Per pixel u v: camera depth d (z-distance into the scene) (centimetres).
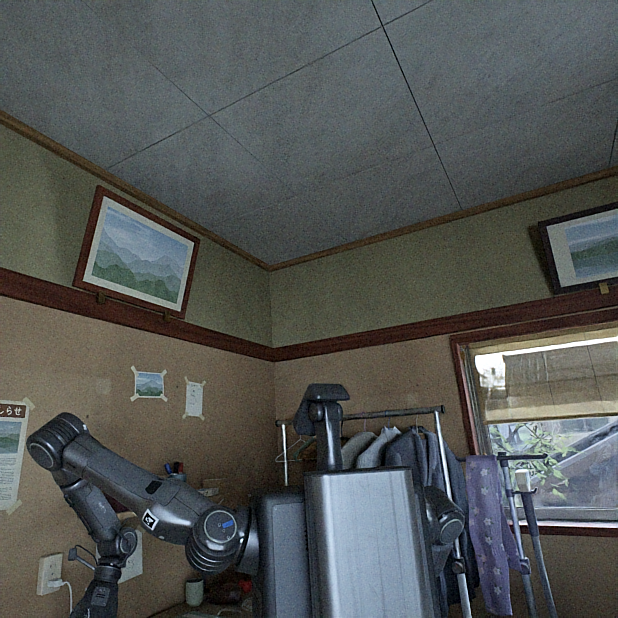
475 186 200.4
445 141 169.1
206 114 148.7
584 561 167.5
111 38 119.7
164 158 169.6
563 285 189.5
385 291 233.8
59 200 156.3
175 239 190.1
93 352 155.9
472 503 160.4
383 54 129.5
